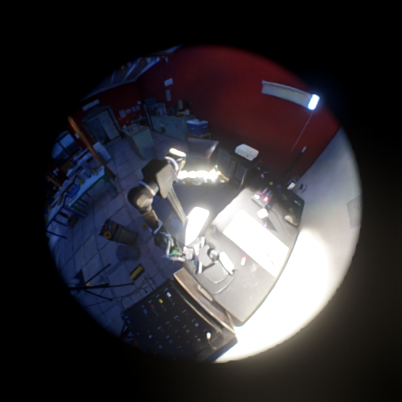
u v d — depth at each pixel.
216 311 0.411
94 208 1.727
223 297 0.460
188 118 2.405
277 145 1.522
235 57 0.661
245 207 0.807
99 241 1.303
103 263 1.095
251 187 0.926
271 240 0.639
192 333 0.260
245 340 0.231
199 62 1.022
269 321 0.261
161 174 0.393
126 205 1.751
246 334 0.269
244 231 0.684
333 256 0.224
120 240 1.032
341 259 0.169
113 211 1.673
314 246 0.405
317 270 0.271
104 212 1.662
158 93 2.594
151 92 2.756
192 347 0.206
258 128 1.582
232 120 1.867
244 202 0.834
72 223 1.389
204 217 1.076
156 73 1.762
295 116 0.899
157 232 0.416
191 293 0.426
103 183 2.218
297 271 0.405
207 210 1.647
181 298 0.375
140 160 2.646
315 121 0.694
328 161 0.644
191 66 1.182
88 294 0.710
